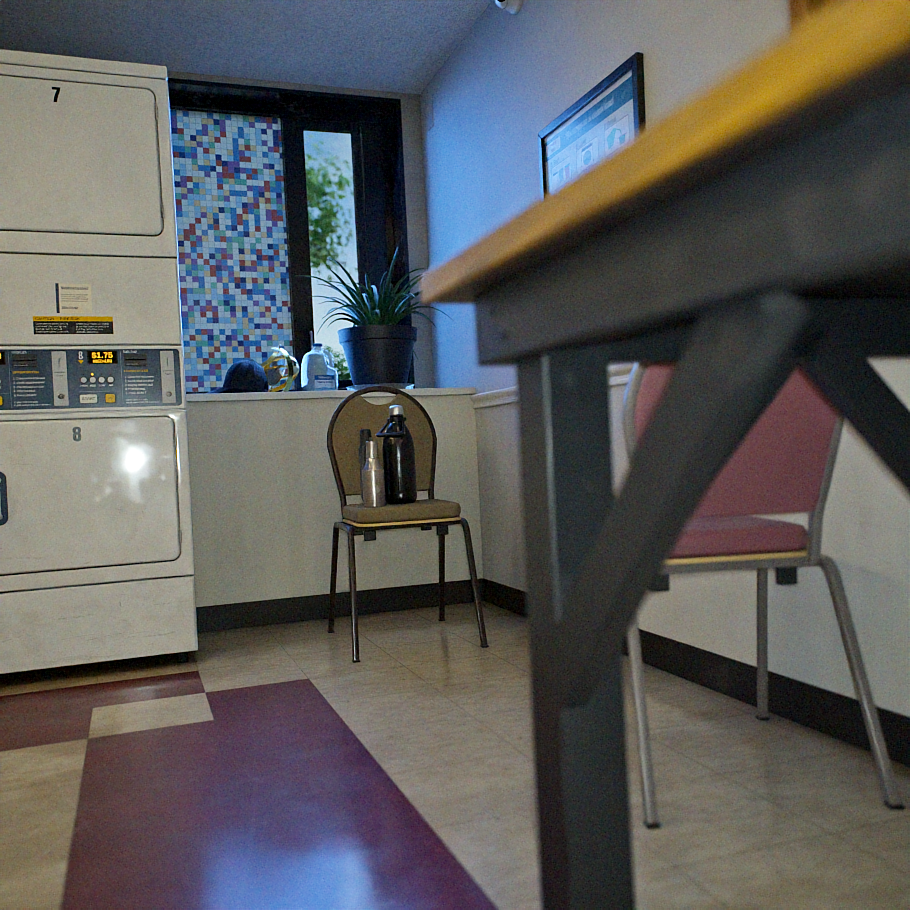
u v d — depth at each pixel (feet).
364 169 15.182
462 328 13.583
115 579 9.806
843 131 1.894
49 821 5.843
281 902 4.616
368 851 5.143
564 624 3.523
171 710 8.263
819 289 4.200
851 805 5.482
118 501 9.808
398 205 14.990
